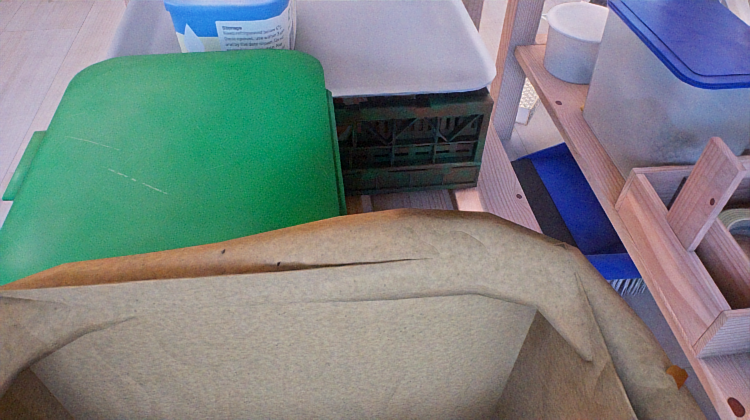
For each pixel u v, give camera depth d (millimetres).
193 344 235
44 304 199
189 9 520
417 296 225
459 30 661
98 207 315
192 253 217
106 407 264
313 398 279
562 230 867
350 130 697
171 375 250
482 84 570
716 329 463
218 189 329
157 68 420
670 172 579
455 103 575
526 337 266
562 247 217
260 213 316
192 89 401
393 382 280
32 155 367
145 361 238
